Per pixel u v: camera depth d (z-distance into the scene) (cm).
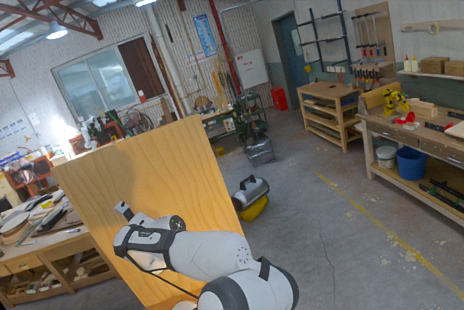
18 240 230.4
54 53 534.0
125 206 79.8
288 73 563.0
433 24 182.0
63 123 587.3
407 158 232.3
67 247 220.6
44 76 544.1
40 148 563.9
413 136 183.4
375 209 229.1
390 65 249.5
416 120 199.6
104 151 86.8
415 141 188.0
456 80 173.9
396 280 159.6
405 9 208.9
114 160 88.6
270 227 253.7
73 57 547.0
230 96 657.0
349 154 335.1
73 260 272.3
